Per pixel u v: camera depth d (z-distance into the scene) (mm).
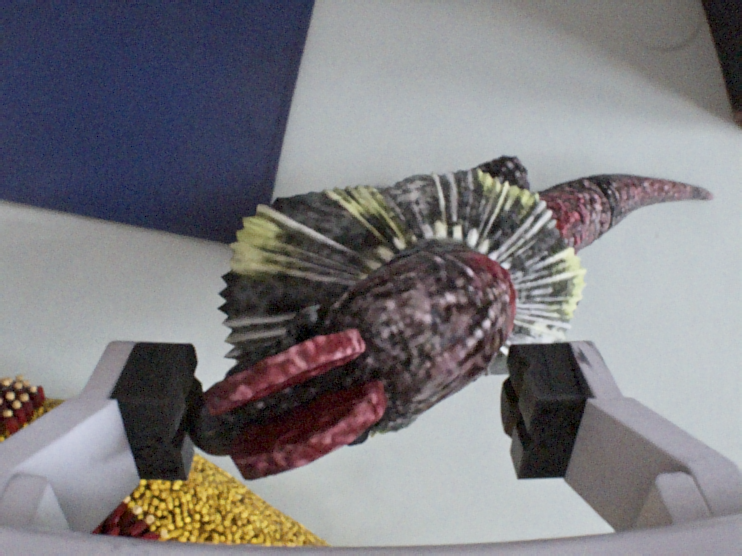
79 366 241
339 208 141
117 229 241
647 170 248
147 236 242
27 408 186
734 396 250
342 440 77
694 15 248
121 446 89
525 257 135
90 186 237
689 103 249
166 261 242
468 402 246
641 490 82
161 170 238
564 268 145
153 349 98
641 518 75
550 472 97
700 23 249
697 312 249
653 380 249
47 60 236
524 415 94
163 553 55
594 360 97
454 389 89
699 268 249
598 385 91
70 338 241
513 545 57
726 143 249
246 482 244
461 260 95
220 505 192
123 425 89
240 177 239
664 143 248
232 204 239
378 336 85
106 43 236
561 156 247
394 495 246
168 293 242
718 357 250
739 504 68
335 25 243
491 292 92
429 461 246
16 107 235
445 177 153
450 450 246
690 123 249
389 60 244
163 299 242
